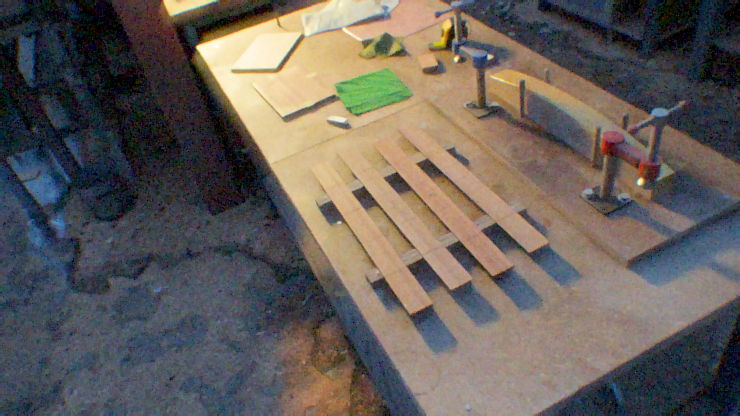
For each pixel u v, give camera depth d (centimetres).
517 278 103.2
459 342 95.2
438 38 178.0
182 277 234.0
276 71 179.4
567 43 323.8
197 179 244.2
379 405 177.4
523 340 93.5
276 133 152.6
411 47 176.4
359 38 187.1
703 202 107.0
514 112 138.5
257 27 207.8
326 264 192.4
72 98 376.3
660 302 94.6
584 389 86.6
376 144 137.0
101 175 276.5
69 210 280.2
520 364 90.4
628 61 299.5
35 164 320.8
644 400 140.3
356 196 127.5
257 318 211.4
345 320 173.6
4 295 243.7
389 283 104.0
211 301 221.5
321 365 191.7
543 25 344.5
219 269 234.0
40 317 230.3
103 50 427.6
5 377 210.2
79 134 338.3
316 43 189.7
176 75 216.6
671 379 143.2
